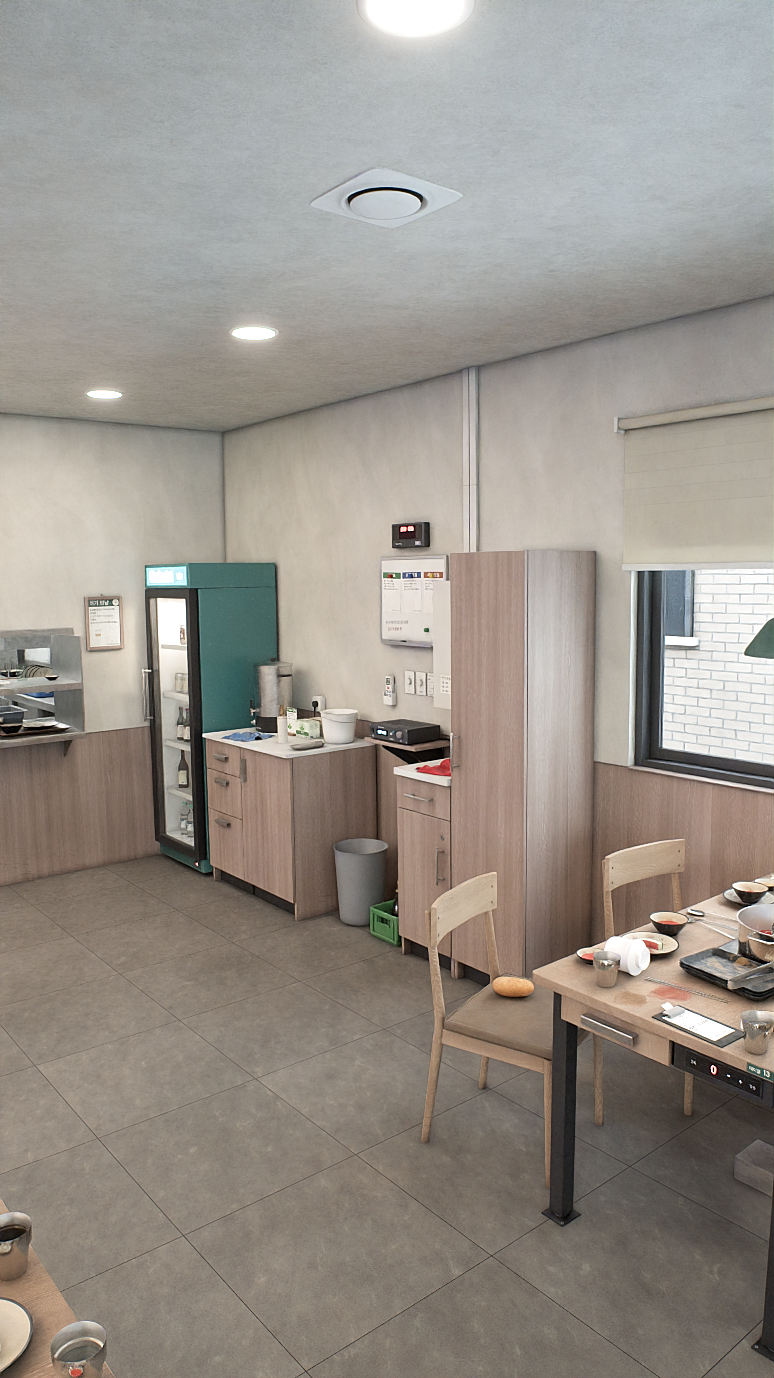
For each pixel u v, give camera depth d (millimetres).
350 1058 3531
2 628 5472
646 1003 2345
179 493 6113
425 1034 3714
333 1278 2385
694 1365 2077
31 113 1908
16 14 1556
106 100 1867
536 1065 2738
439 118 1976
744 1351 2110
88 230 2586
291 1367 2098
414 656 4927
